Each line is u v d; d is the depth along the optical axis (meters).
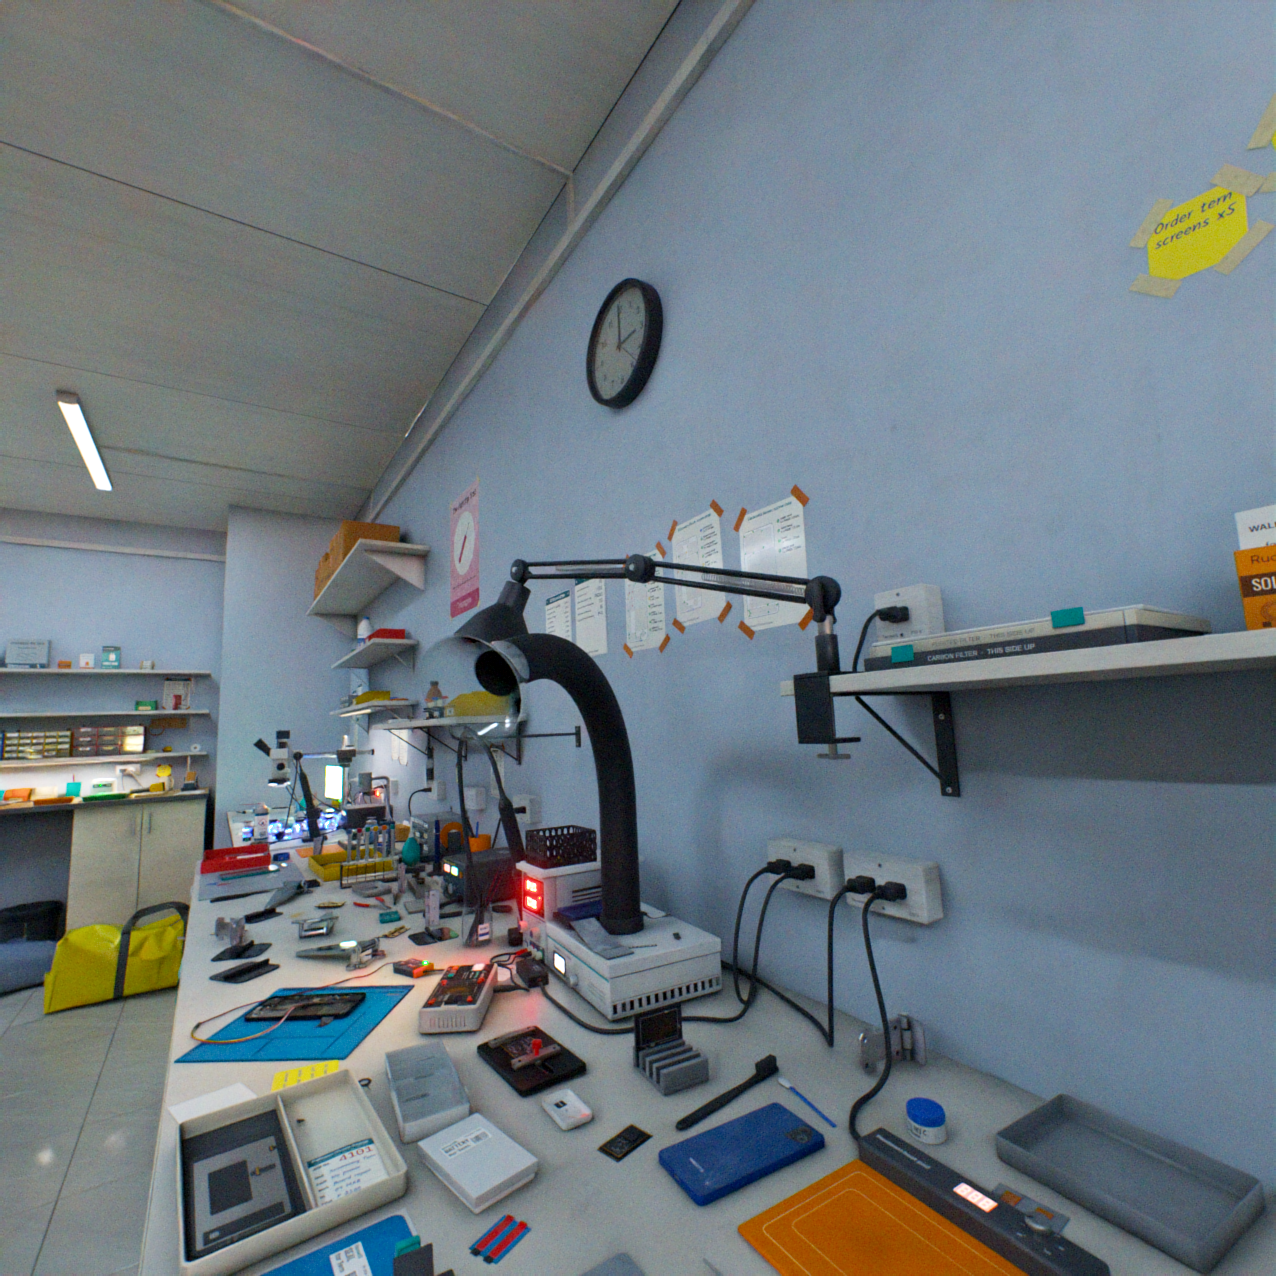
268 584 4.261
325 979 1.137
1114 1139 0.629
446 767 2.560
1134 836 0.648
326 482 3.884
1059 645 0.530
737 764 1.142
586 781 1.600
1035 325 0.747
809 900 0.994
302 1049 0.880
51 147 1.658
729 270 1.213
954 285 0.833
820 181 1.032
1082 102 0.714
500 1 1.368
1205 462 0.612
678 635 1.303
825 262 1.016
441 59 1.481
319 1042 0.898
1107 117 0.693
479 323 2.429
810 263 1.043
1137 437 0.659
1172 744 0.625
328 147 1.689
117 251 2.014
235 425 3.153
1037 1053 0.715
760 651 1.105
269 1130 0.694
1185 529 0.623
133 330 2.400
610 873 1.075
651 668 1.379
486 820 2.167
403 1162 0.608
